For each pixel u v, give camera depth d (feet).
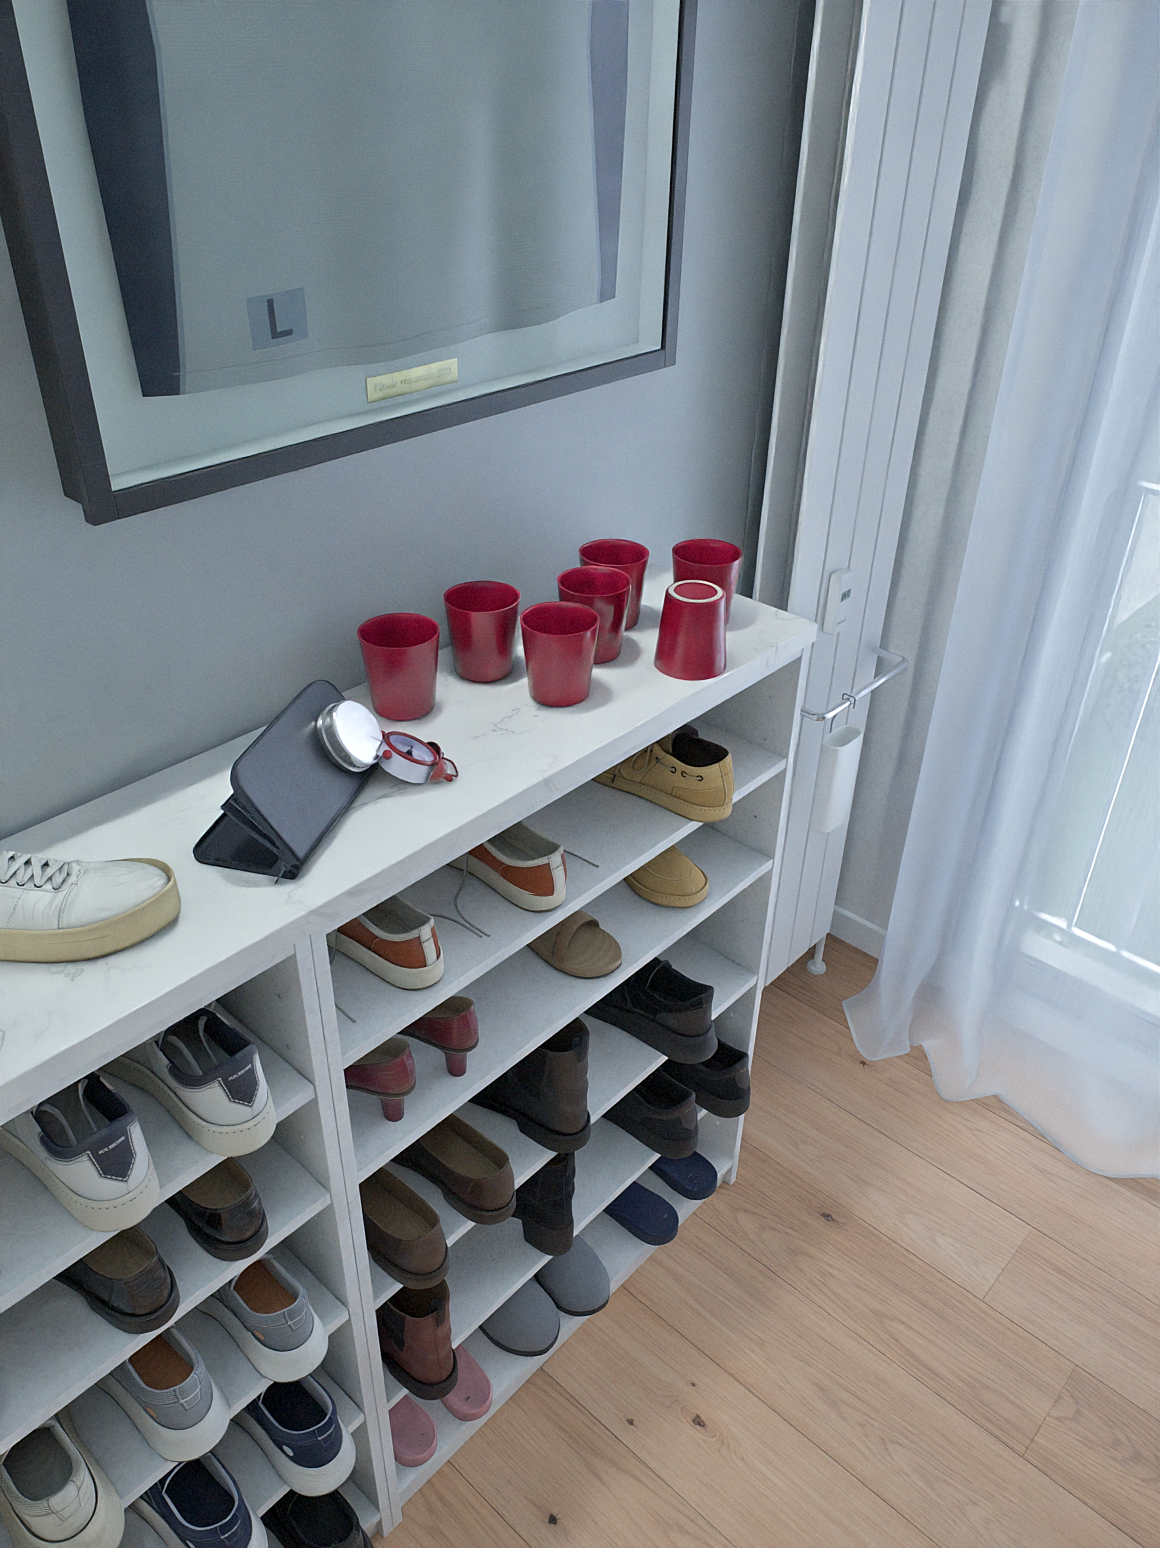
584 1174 5.685
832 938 8.593
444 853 3.603
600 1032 5.528
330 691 3.721
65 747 3.569
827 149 4.931
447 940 4.126
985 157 5.847
